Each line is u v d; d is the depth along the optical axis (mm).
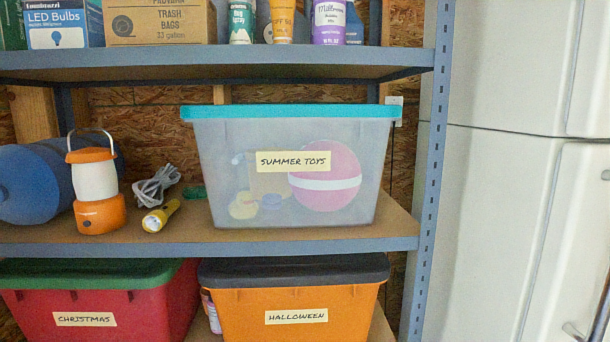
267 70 780
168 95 1136
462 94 749
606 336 505
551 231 480
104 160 589
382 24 1003
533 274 531
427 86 951
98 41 589
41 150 643
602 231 449
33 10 531
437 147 561
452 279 807
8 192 584
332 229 645
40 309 632
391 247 608
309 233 625
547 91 483
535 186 515
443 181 861
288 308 676
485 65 650
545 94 488
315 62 514
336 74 883
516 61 553
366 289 674
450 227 821
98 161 579
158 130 1163
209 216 717
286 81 984
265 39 755
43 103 940
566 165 450
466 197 741
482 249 673
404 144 1252
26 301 623
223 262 693
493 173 634
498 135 615
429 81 935
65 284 592
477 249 693
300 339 710
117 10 531
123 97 1123
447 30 513
